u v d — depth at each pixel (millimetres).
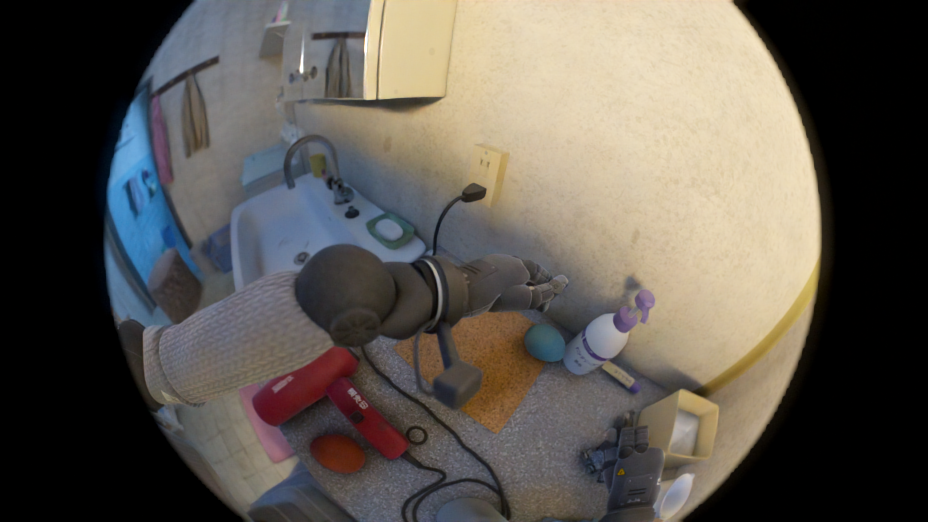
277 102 881
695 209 164
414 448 200
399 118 429
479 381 106
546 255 352
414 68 253
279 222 719
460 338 348
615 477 86
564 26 166
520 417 249
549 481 158
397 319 123
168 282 463
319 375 204
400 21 187
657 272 229
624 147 203
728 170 111
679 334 220
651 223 215
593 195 259
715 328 164
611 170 228
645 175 199
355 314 104
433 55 260
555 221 315
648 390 257
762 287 85
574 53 181
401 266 168
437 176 436
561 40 180
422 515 112
